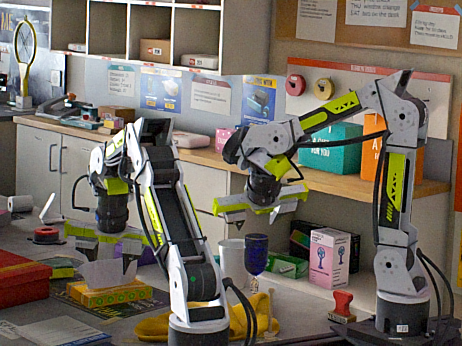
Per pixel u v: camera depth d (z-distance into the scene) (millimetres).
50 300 1924
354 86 3763
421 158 3447
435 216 3465
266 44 4056
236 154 1760
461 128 3382
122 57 4378
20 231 2438
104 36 4499
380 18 3674
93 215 4275
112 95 4770
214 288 1487
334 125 3575
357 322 1710
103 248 2053
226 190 3715
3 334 1725
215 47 4239
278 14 4017
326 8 3845
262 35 4032
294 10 3958
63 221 2526
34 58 4919
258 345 1630
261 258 1927
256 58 4020
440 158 3533
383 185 1652
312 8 3893
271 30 4063
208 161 3747
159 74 4530
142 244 1928
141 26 4285
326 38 3853
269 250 3776
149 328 1741
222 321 1472
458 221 3485
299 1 3936
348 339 1673
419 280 1682
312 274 3567
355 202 3801
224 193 3721
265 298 1919
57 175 4437
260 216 3851
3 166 4798
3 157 4792
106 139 4159
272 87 4061
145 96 4605
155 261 2219
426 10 3536
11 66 5331
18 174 4647
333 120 1678
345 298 1867
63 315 1841
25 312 1846
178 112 4457
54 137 4436
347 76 3783
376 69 3686
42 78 5144
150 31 4327
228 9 3864
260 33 4021
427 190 3396
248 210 3794
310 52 3929
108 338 1710
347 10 3776
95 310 1878
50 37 4622
